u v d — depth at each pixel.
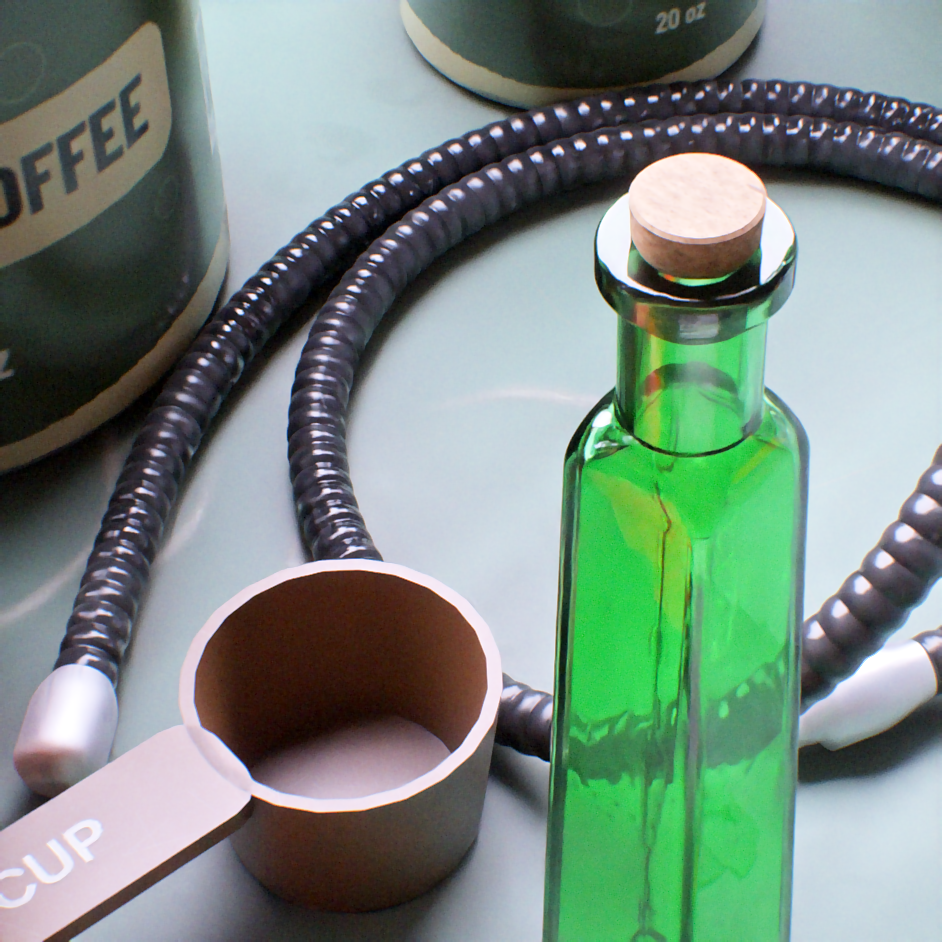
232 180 0.535
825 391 0.487
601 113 0.529
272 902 0.411
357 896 0.403
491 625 0.450
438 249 0.508
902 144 0.518
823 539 0.461
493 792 0.425
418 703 0.428
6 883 0.374
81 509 0.472
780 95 0.531
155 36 0.444
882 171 0.519
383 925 0.408
